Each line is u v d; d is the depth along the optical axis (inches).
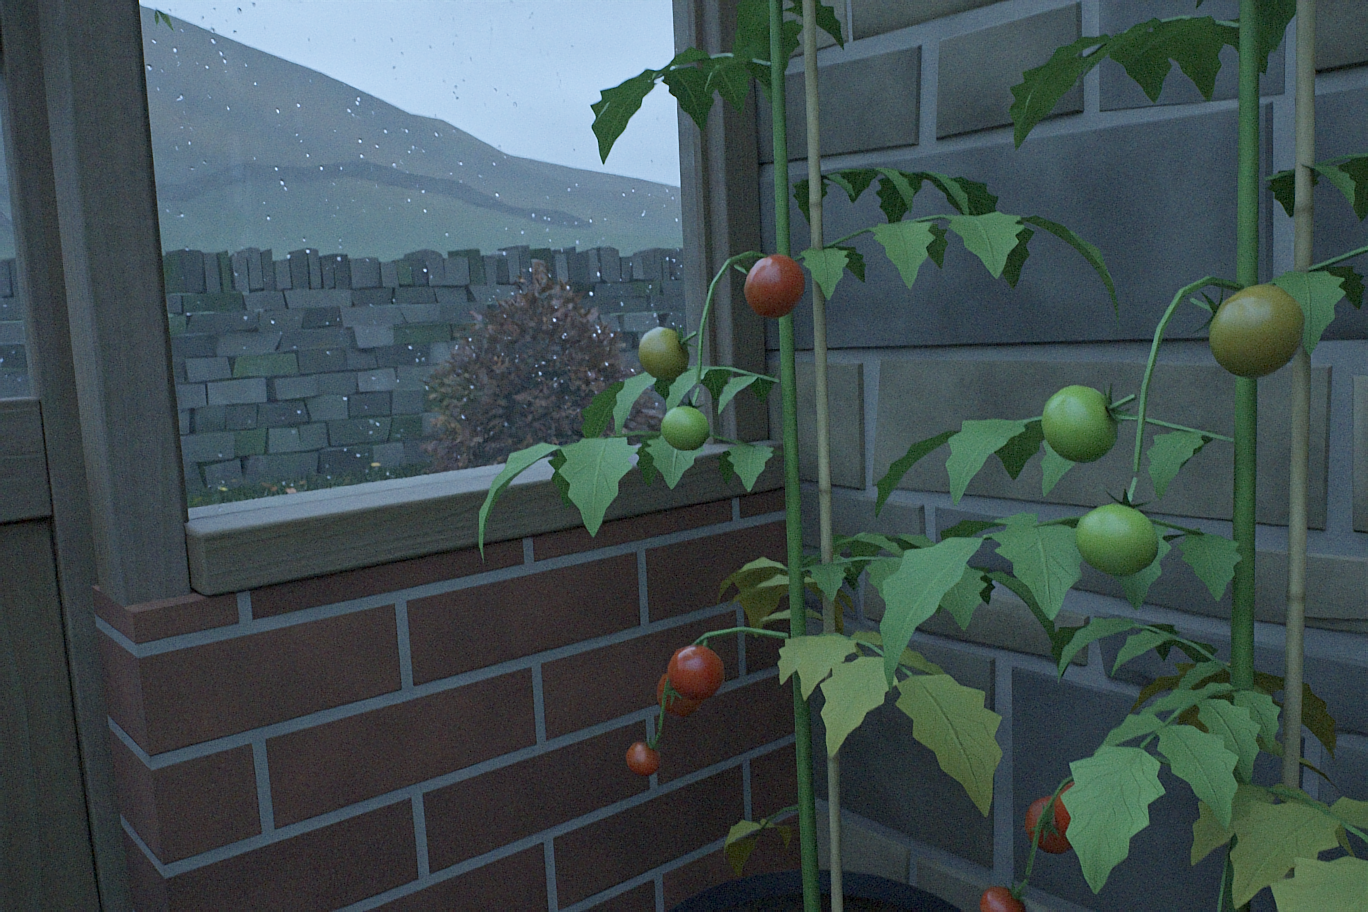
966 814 38.11
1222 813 18.22
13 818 30.97
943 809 38.84
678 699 33.23
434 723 33.42
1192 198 29.82
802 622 31.02
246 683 29.67
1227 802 18.29
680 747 39.89
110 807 32.31
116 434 27.97
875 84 37.51
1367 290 26.98
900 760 40.06
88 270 27.31
